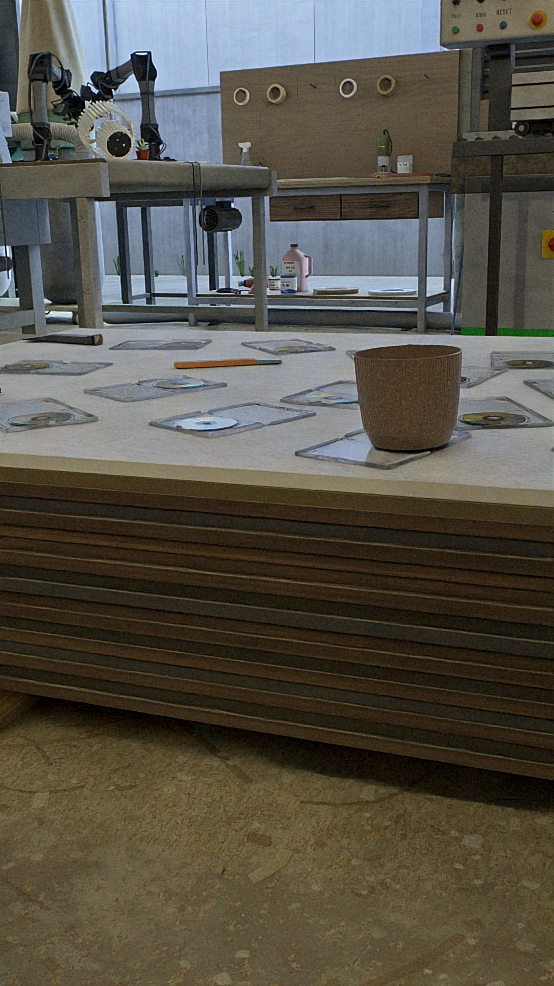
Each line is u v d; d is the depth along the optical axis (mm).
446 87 5885
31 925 1046
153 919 1050
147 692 1262
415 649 1114
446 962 980
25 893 1096
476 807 1230
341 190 5747
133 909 1066
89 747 1391
